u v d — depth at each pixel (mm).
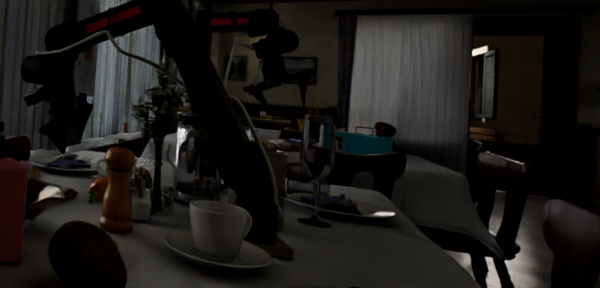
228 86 8023
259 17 1243
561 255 987
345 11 7053
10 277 569
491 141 6537
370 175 2039
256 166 736
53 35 991
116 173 785
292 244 784
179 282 590
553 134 6241
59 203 953
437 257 770
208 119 791
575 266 957
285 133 3042
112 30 918
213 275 622
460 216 1863
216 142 781
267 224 730
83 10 2956
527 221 4642
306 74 1228
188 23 821
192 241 722
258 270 652
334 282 627
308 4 7503
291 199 1058
